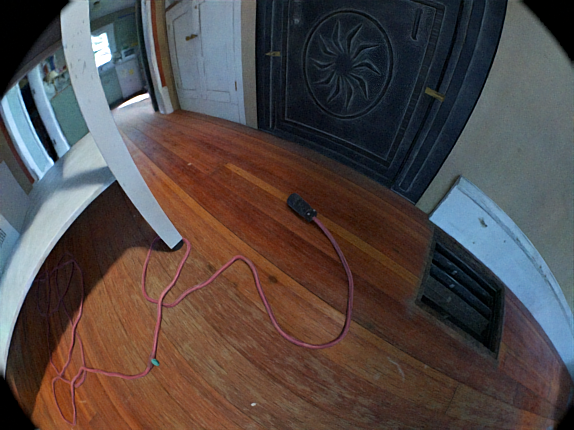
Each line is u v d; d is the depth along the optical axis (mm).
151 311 297
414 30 162
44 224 126
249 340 296
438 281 463
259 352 286
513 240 295
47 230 122
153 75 674
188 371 245
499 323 300
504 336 268
